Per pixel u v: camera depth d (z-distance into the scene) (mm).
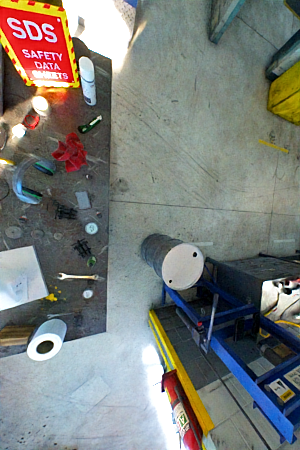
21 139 685
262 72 2402
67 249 801
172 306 2103
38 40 525
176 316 1895
